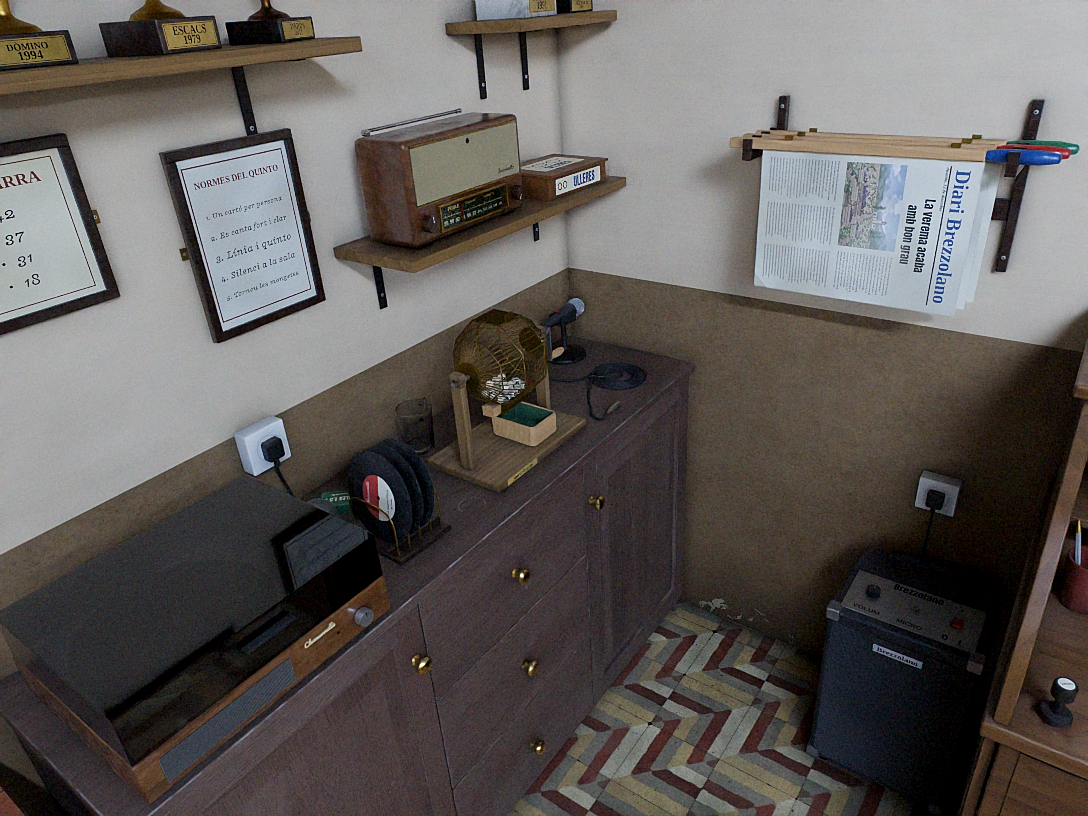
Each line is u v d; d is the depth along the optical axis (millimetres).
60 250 1112
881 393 1802
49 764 1060
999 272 1552
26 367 1119
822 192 1519
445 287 1798
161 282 1251
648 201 1952
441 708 1470
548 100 1944
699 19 1691
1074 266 1472
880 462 1876
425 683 1408
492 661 1580
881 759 1810
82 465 1217
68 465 1200
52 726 1106
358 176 1521
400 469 1374
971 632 1628
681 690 2165
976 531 1805
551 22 1577
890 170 1430
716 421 2110
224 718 1034
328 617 1154
